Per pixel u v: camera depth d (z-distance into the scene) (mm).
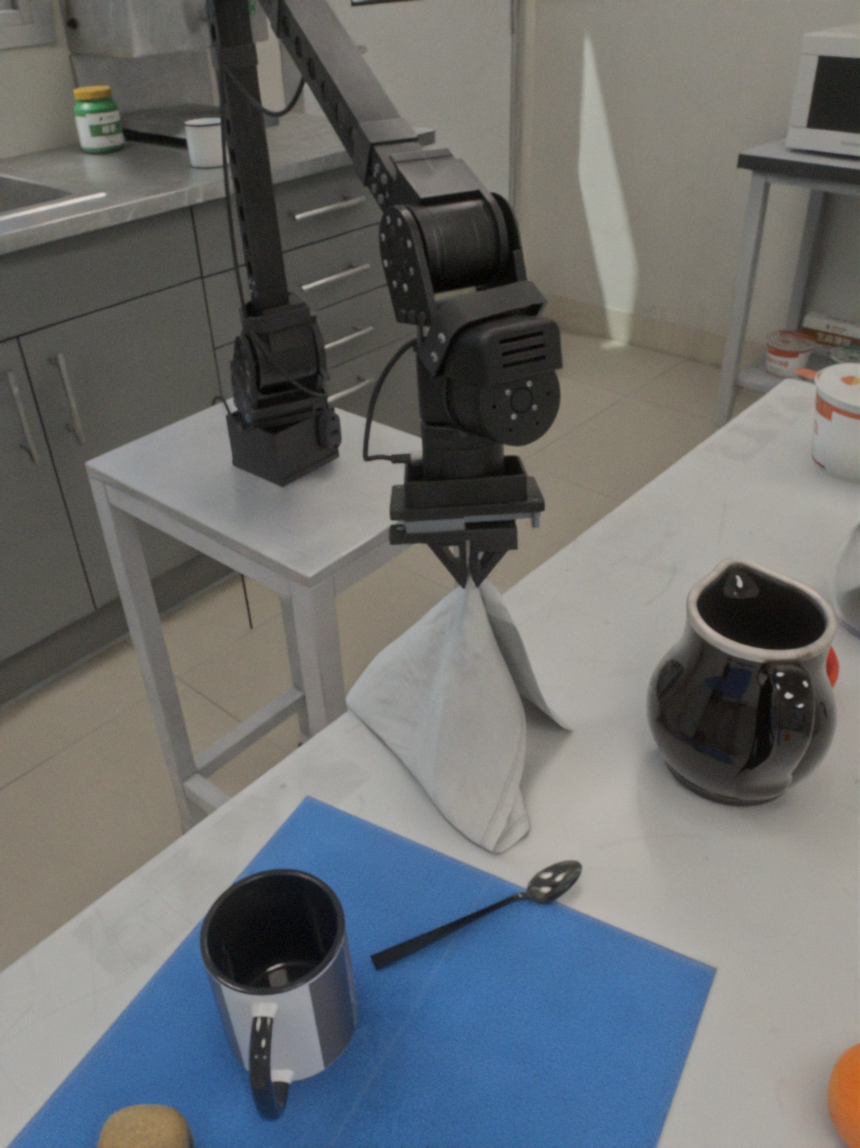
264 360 976
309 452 1092
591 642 869
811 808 700
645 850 673
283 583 968
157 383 1816
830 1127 512
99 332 1681
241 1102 532
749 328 3090
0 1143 516
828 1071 538
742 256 2486
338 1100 532
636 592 931
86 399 1710
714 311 3145
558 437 2818
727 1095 529
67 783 1718
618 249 3276
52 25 1937
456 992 586
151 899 649
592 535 1019
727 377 2678
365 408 2307
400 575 2243
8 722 1856
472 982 591
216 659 2002
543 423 576
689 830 687
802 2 2545
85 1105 531
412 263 573
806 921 621
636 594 928
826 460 1109
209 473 1108
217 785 1707
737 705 646
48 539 1756
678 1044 553
